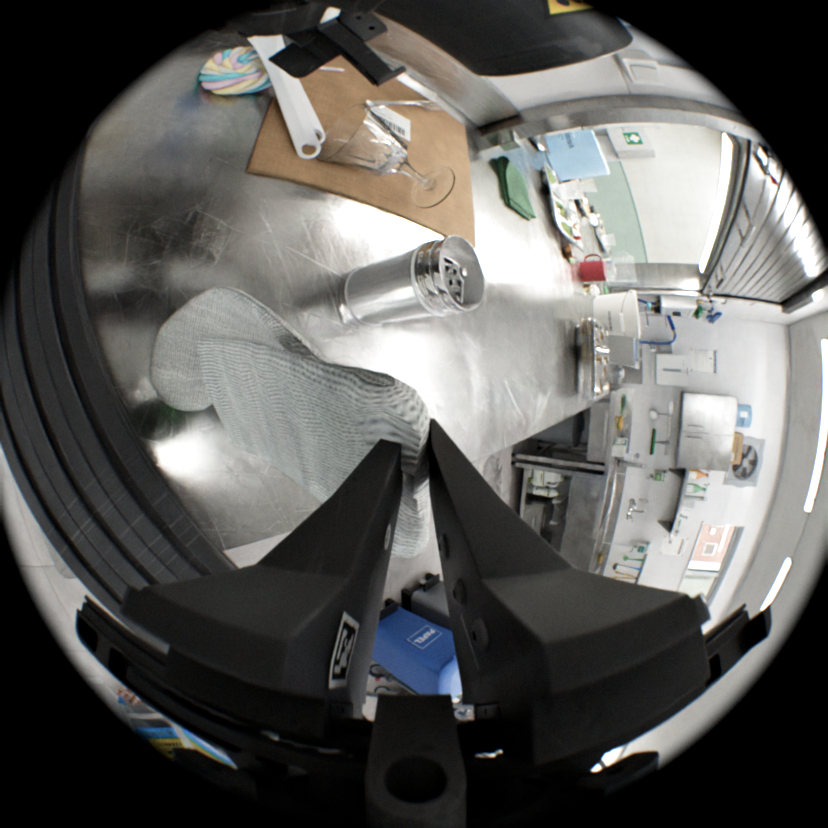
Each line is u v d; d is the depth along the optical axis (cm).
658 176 182.1
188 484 19.2
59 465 8.3
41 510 6.1
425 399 39.4
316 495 13.9
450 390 43.2
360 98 25.4
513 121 42.1
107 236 11.1
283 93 16.6
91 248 10.2
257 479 24.0
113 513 11.5
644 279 152.6
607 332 108.0
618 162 207.5
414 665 115.9
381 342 33.5
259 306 15.5
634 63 12.5
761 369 149.7
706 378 196.5
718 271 87.0
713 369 190.2
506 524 5.5
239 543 22.4
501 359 53.7
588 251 117.1
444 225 39.5
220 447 21.4
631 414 251.0
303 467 13.7
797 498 85.9
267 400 12.8
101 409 11.3
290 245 24.3
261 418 14.0
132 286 14.3
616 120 31.1
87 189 7.2
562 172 84.6
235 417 15.7
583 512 225.2
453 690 110.2
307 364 9.6
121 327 14.2
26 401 5.8
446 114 38.3
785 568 66.0
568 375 86.6
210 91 12.0
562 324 81.0
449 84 33.3
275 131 19.5
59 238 5.7
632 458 197.5
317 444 11.9
